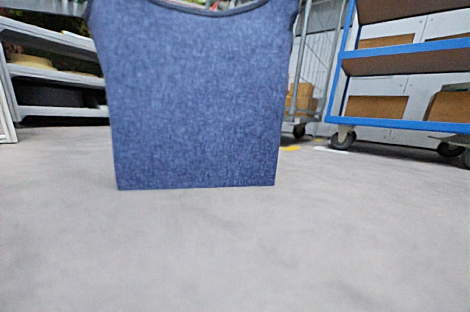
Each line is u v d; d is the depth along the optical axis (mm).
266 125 456
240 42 400
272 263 243
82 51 1549
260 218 348
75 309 173
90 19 369
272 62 420
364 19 1310
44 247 243
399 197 495
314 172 671
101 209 340
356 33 1545
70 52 1587
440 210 434
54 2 1493
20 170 498
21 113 1186
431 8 1137
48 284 195
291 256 258
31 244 247
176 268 226
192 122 418
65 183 438
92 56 1691
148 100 386
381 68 1219
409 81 1508
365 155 1091
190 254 249
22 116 1193
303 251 269
